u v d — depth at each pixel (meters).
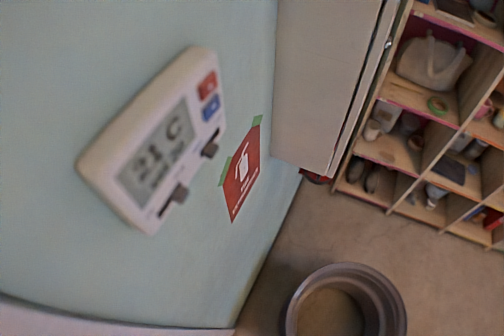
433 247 1.601
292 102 0.467
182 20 0.182
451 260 1.542
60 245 0.141
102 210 0.173
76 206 0.148
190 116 0.196
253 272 1.184
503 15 0.775
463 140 1.320
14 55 0.083
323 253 1.591
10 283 0.106
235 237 0.595
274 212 1.084
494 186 1.175
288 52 0.391
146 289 0.271
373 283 1.135
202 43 0.218
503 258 1.523
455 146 1.371
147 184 0.172
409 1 0.748
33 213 0.117
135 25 0.144
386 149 1.431
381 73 1.005
